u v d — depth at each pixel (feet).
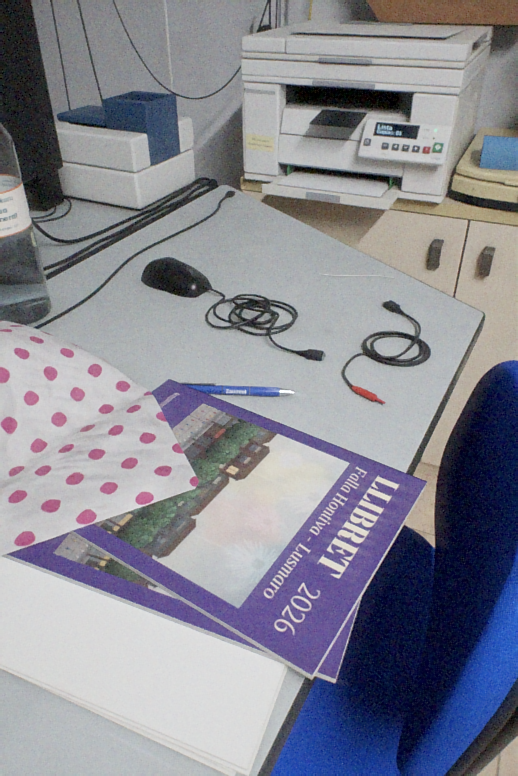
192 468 1.790
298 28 4.098
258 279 2.963
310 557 1.520
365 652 2.396
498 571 1.483
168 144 3.807
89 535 1.586
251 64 3.788
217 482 1.741
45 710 1.272
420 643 2.424
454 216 3.862
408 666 2.345
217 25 5.140
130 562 1.514
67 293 2.862
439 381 2.237
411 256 4.135
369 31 3.722
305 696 1.338
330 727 2.161
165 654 1.353
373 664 2.355
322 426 2.031
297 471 1.775
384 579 2.672
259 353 2.409
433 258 4.004
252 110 3.944
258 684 1.295
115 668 1.328
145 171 3.683
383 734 2.142
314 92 4.388
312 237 3.398
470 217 3.824
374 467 1.785
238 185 5.872
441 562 2.233
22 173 3.234
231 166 5.794
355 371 2.297
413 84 3.474
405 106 3.925
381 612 2.536
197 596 1.431
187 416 1.994
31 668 1.330
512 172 3.658
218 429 1.937
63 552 1.566
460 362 2.344
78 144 3.693
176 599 1.447
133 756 1.197
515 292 3.972
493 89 4.556
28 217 2.443
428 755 1.472
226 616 1.387
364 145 3.672
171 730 1.220
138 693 1.282
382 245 4.179
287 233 3.452
